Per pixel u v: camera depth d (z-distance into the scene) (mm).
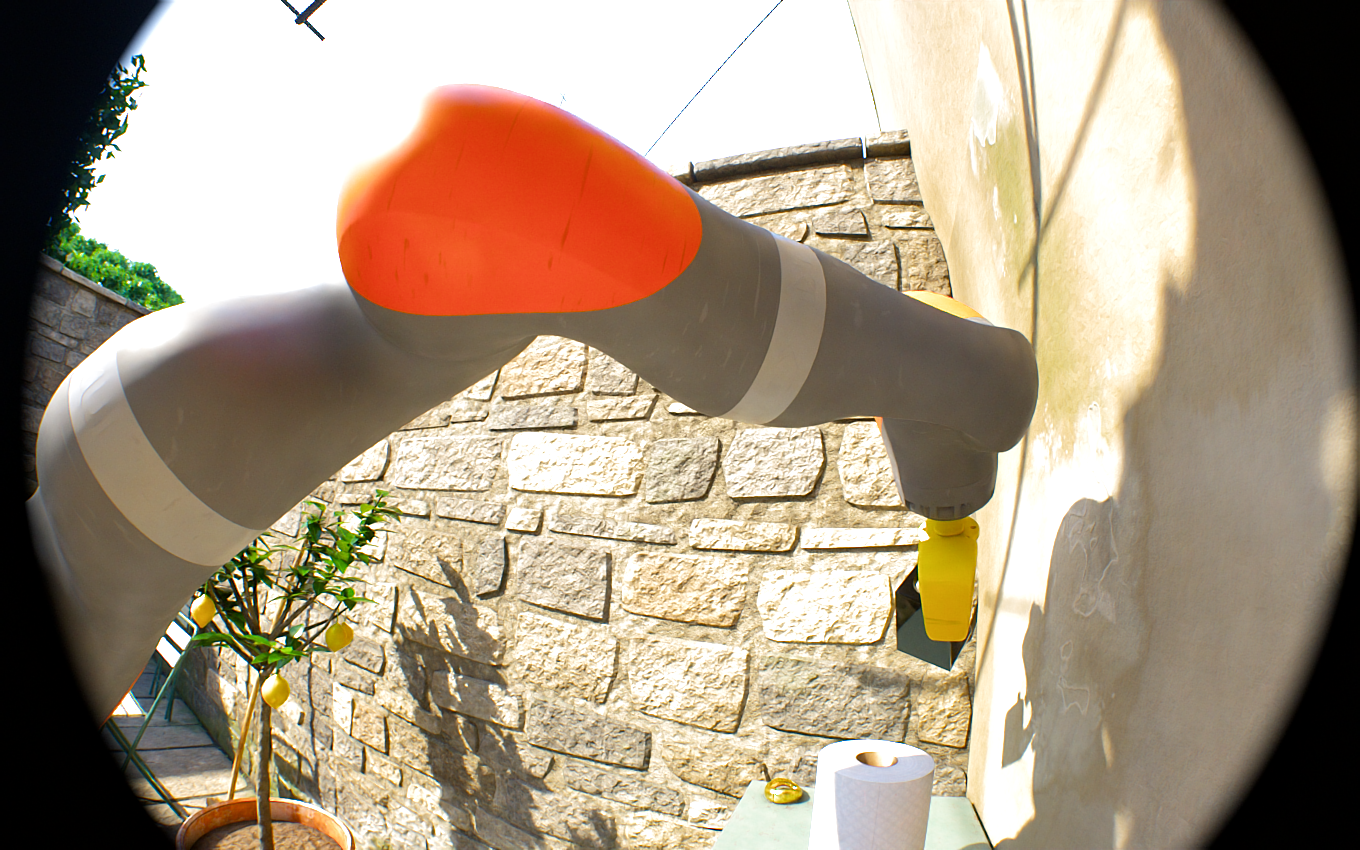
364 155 163
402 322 213
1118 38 235
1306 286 125
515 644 1139
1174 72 187
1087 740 330
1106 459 365
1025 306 570
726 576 1021
